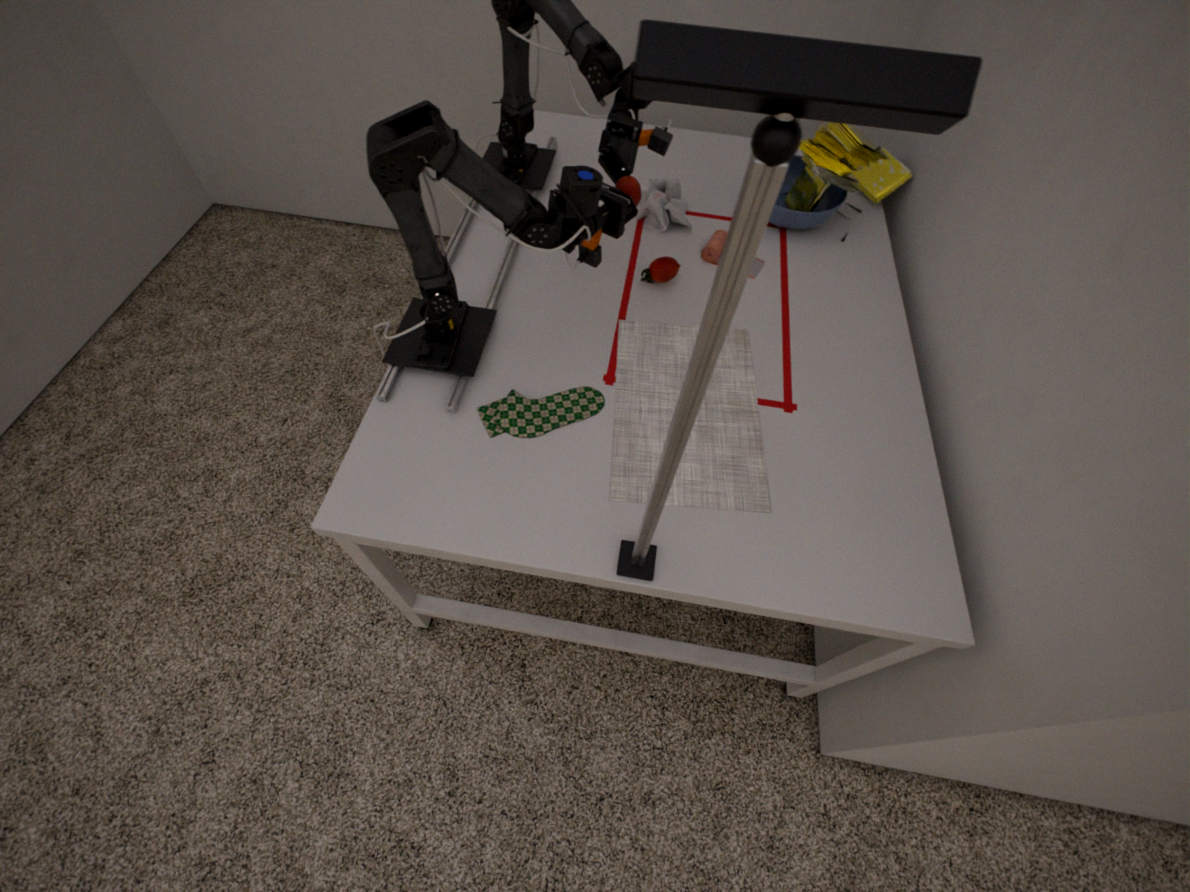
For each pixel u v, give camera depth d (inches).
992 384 38.28
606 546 35.93
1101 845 51.81
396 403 41.55
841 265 52.32
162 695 55.68
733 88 10.94
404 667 57.98
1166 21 29.18
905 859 50.65
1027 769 41.66
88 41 73.79
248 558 63.74
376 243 94.89
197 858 48.75
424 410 41.29
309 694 56.24
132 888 47.48
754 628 61.58
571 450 39.86
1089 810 53.31
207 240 93.65
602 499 37.79
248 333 82.57
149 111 84.01
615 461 39.39
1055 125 36.31
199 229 95.13
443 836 50.28
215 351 80.43
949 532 37.43
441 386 42.59
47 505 66.36
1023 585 32.50
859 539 36.89
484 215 54.41
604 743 54.85
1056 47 37.49
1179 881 50.54
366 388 77.80
